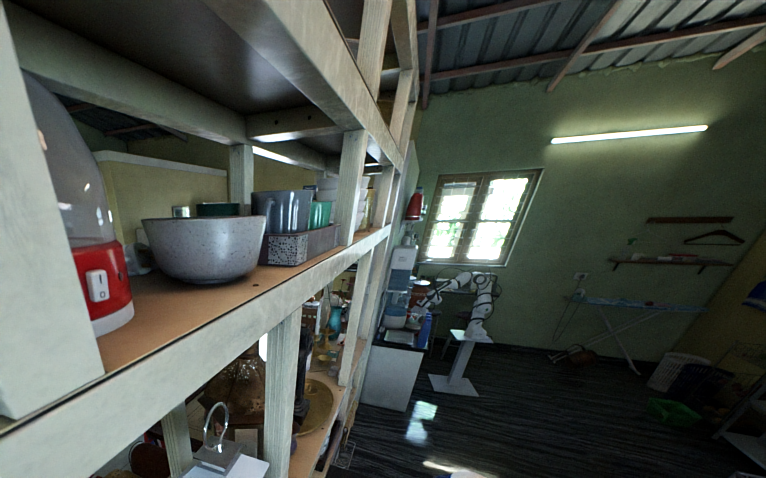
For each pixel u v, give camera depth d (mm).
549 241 3937
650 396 3471
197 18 331
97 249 209
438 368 4183
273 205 485
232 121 642
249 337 330
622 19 2566
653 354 3984
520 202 3965
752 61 2813
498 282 4354
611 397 3472
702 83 2972
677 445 2774
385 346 3074
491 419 3171
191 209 4721
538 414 3227
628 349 4068
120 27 344
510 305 4412
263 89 533
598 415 3188
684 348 3730
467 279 3164
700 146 3134
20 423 136
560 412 3248
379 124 711
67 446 158
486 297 3187
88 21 331
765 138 2956
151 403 210
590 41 2641
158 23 338
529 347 4531
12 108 108
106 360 188
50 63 335
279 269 454
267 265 487
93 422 170
